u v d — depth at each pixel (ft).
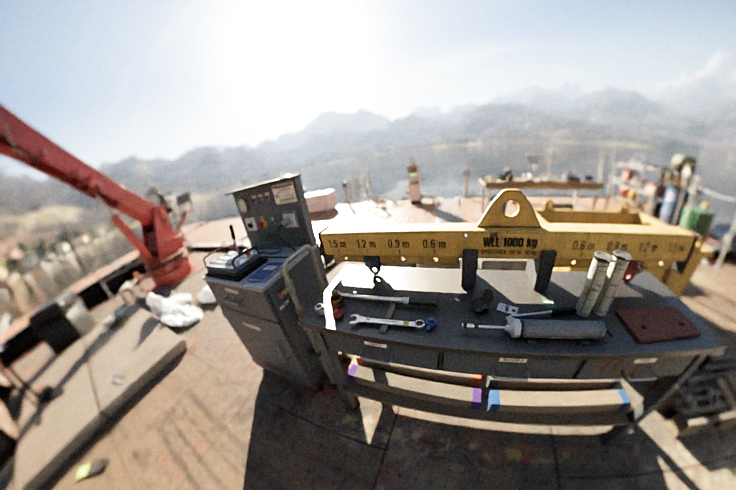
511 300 2.347
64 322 5.575
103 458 2.287
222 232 22.367
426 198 18.595
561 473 1.878
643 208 8.623
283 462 2.926
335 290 3.084
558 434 2.400
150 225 11.010
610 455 1.724
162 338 5.861
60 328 5.401
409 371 3.456
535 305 2.163
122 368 4.537
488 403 2.681
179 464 2.676
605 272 1.502
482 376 3.168
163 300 7.369
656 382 2.098
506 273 2.852
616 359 1.303
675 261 1.521
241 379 4.745
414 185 16.768
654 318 1.336
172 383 4.588
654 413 1.801
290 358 3.746
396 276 3.364
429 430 3.187
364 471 2.721
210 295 8.417
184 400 4.109
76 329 6.042
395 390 3.197
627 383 2.509
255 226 4.452
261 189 3.909
